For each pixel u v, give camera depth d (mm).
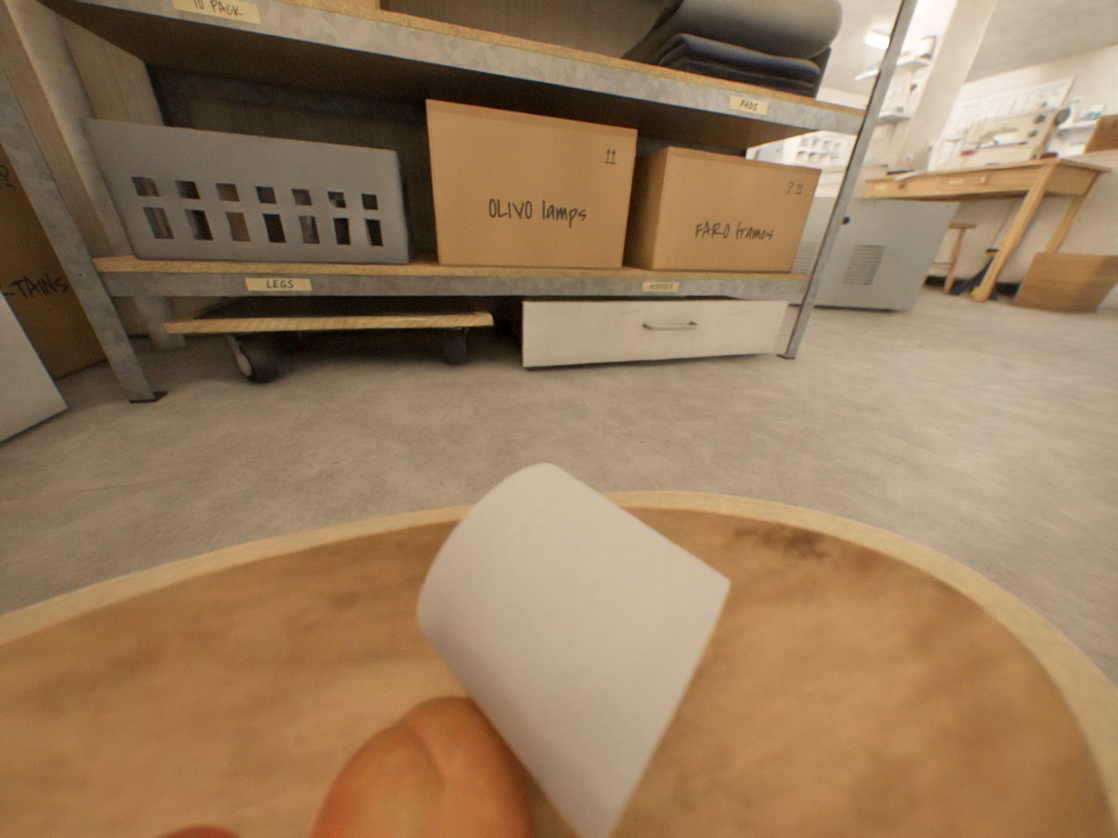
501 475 446
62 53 594
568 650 122
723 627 240
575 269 718
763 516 246
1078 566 358
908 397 743
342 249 595
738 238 794
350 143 805
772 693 214
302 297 754
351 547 221
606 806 107
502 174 612
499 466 462
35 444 458
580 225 684
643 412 622
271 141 517
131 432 492
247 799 174
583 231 690
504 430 545
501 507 159
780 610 234
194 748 180
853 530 237
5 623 166
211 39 547
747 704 213
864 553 225
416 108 804
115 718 172
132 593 180
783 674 218
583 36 847
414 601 238
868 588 220
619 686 113
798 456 518
